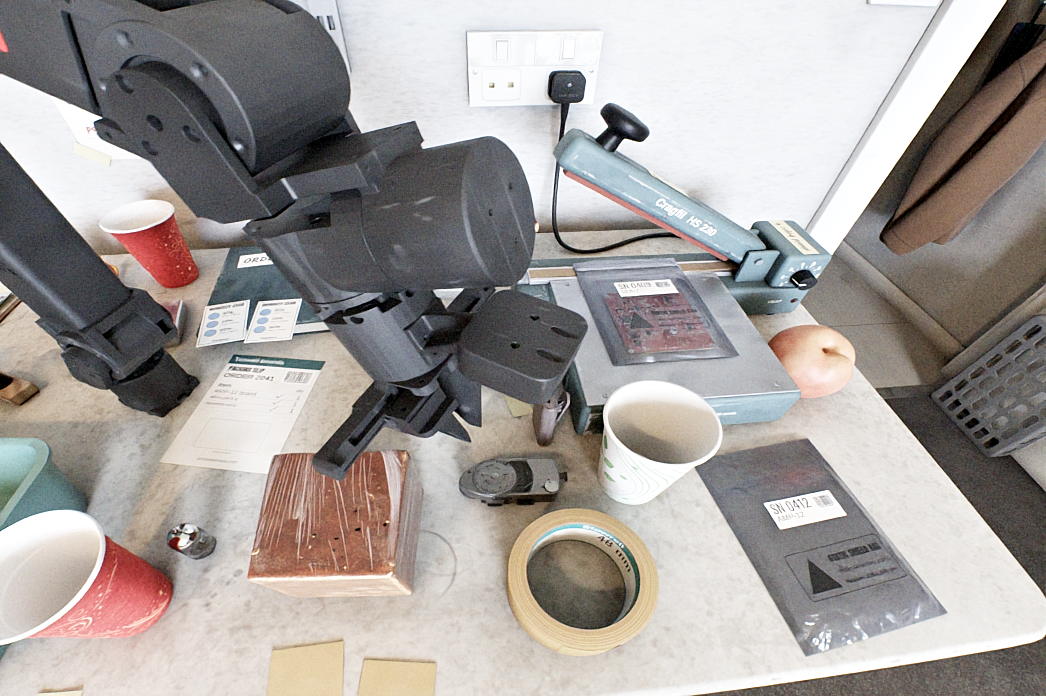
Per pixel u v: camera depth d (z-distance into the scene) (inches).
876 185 27.14
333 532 11.19
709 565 13.76
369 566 10.70
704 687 11.56
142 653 11.96
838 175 27.18
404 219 6.18
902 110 23.43
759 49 21.26
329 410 17.97
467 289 12.07
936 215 51.31
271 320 20.54
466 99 22.17
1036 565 39.14
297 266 7.56
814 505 14.54
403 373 9.53
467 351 7.68
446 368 10.09
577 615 12.80
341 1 18.53
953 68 21.80
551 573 13.63
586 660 12.00
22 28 5.61
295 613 12.78
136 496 15.28
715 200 28.00
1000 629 12.29
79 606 9.57
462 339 7.81
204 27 5.27
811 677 11.81
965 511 14.86
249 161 6.06
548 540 13.71
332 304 8.15
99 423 17.43
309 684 11.53
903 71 22.28
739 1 19.60
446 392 12.56
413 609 12.90
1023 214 48.34
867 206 68.61
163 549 14.01
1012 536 41.11
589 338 17.63
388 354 9.10
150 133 5.79
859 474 15.93
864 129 24.88
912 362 57.42
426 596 13.16
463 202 5.78
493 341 7.84
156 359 16.93
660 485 13.30
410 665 11.88
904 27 20.78
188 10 5.44
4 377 17.87
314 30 6.45
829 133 24.95
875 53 21.68
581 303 19.12
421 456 16.52
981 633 12.23
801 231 20.35
